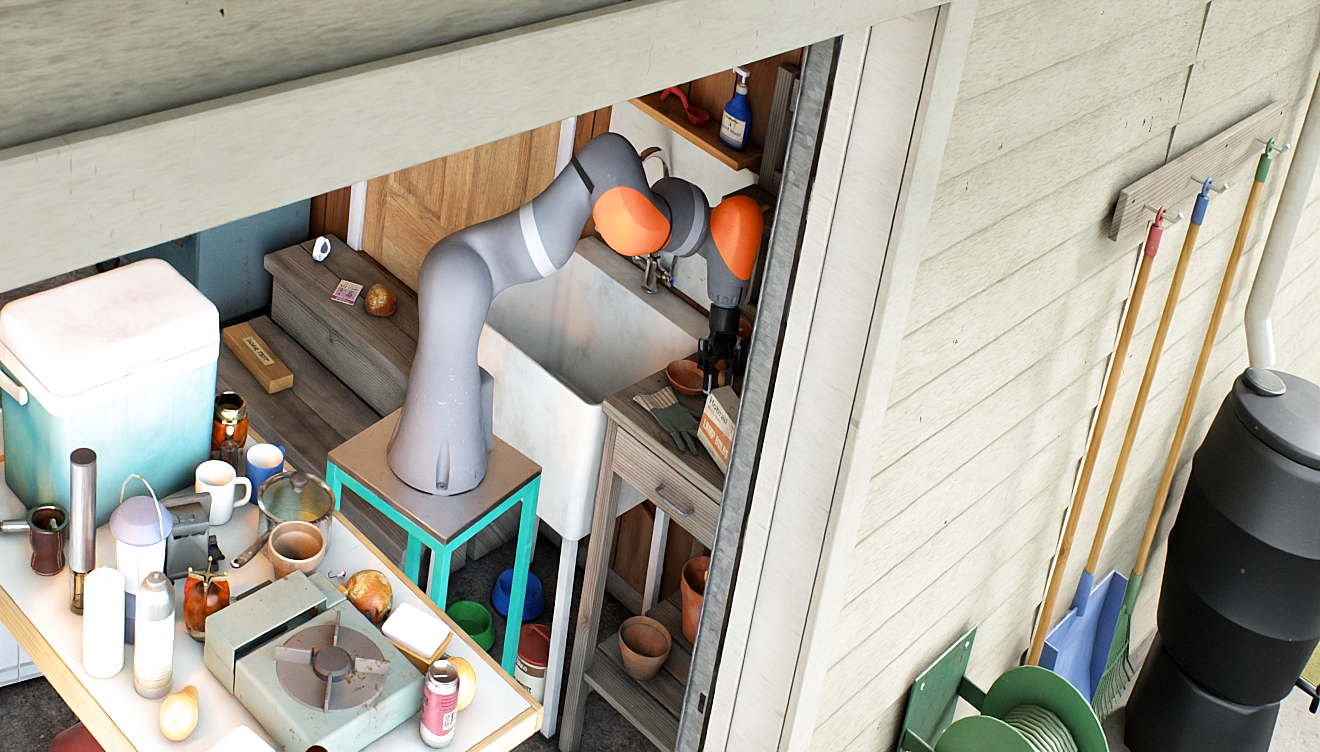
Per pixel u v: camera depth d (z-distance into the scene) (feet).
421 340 11.483
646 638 14.114
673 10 5.992
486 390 12.176
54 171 4.104
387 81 4.938
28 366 10.018
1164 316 12.215
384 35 5.029
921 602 10.885
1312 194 15.707
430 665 10.025
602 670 13.869
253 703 9.389
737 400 12.384
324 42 4.843
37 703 13.294
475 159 16.124
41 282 18.149
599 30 5.682
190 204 4.495
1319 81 13.823
